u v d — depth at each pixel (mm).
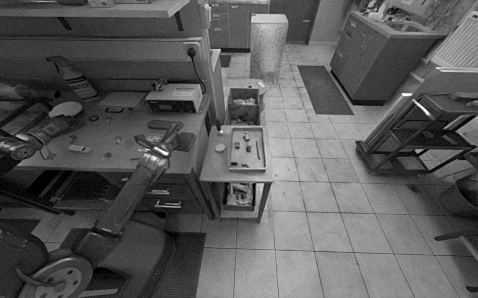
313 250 1221
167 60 858
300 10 3587
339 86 2716
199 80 961
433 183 1577
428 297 1056
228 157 801
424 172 1519
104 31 794
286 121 2151
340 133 2010
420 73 1925
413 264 1167
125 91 1009
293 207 1426
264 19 2141
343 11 3417
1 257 264
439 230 1310
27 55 855
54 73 969
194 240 1258
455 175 1605
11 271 270
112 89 1018
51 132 640
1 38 799
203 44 813
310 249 1225
